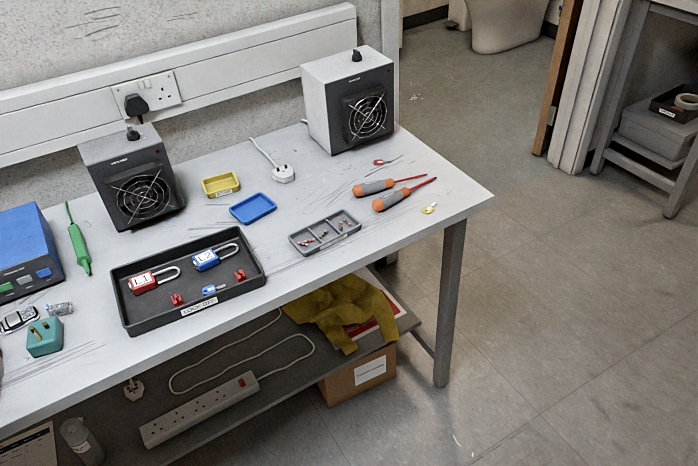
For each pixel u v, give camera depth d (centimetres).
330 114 133.6
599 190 259.8
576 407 177.9
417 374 189.8
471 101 329.4
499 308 209.7
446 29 411.7
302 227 122.0
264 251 116.8
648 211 246.8
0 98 118.1
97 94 126.9
